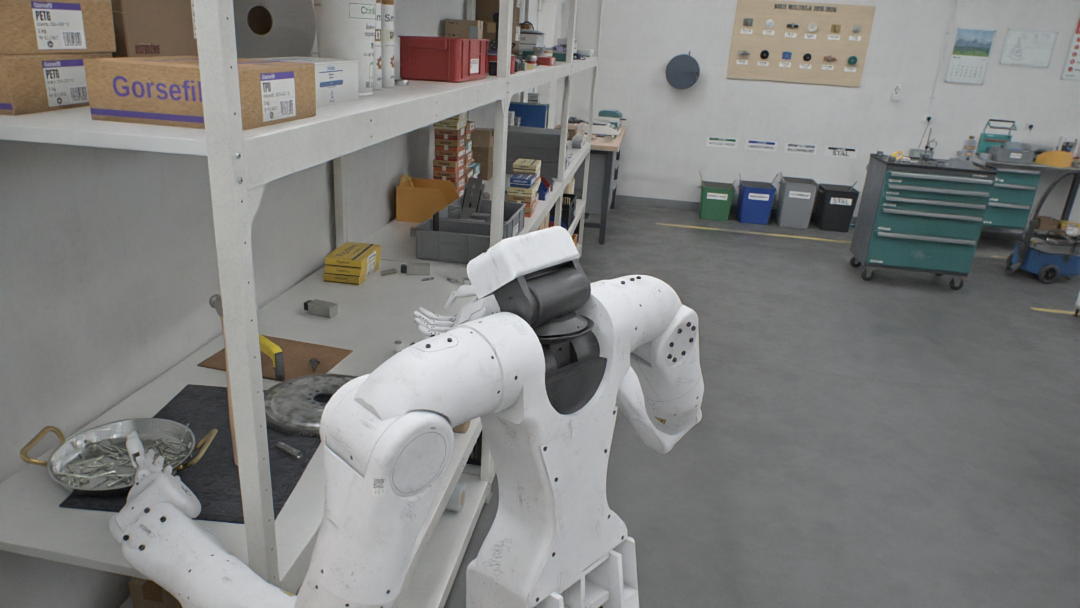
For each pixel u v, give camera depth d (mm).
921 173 5793
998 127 6768
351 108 1204
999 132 7118
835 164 7505
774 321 4859
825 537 2725
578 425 852
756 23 7171
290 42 1597
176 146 826
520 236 817
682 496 2929
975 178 5380
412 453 677
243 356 908
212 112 803
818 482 3072
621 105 7695
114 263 1502
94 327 1465
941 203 5444
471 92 1853
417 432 671
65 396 1408
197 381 1643
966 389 4013
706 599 2389
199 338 1835
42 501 1211
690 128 7648
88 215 1414
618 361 889
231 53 794
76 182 1373
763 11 7122
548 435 814
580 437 859
